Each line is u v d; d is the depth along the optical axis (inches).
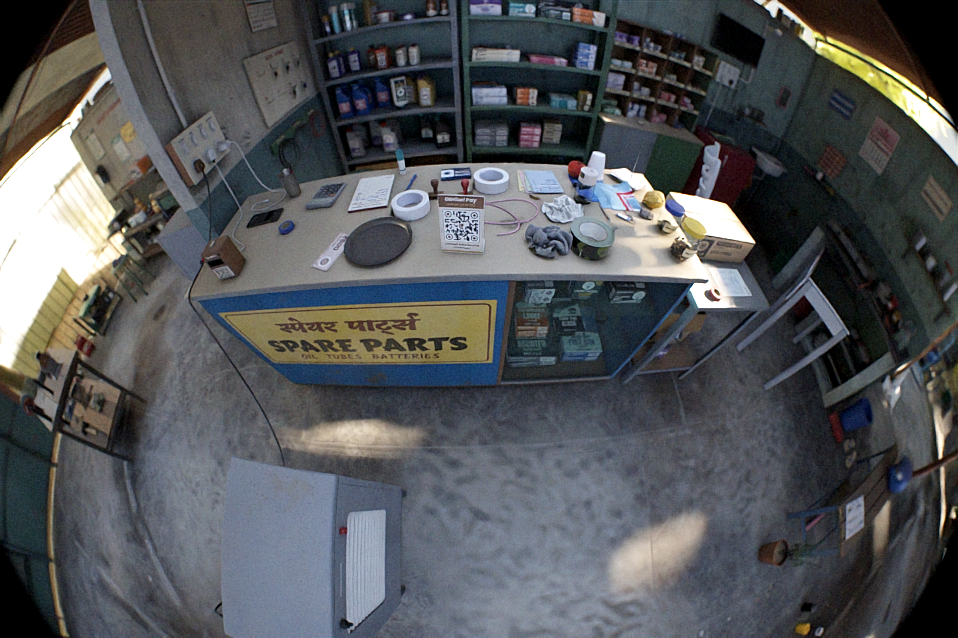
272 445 52.14
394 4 47.75
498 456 52.17
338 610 17.26
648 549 40.47
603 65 53.41
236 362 62.50
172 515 39.54
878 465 22.00
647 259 29.52
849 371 48.29
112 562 24.48
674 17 43.17
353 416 56.18
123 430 48.55
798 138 56.00
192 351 64.18
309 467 50.23
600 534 43.24
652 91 62.27
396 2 47.30
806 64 33.26
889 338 25.90
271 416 55.50
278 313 34.10
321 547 19.31
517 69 66.48
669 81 56.09
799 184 63.34
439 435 54.33
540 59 55.37
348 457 51.73
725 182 69.97
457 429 54.93
